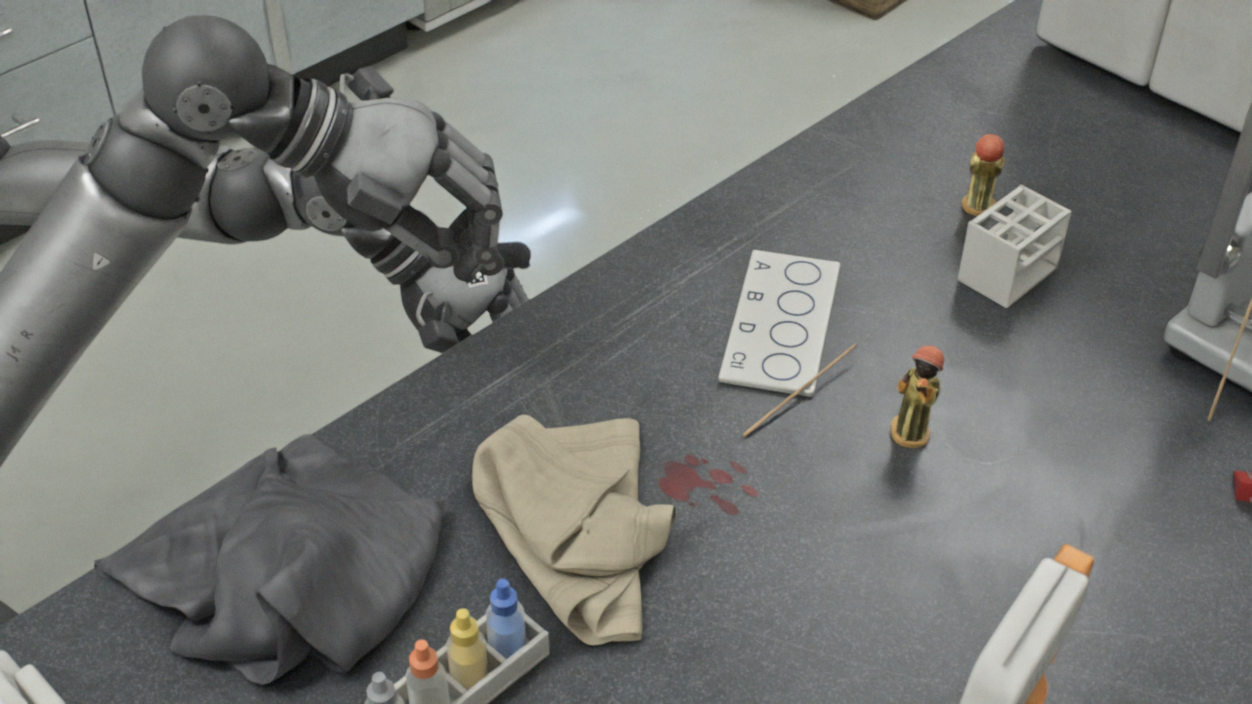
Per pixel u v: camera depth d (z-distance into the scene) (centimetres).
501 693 95.7
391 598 98.1
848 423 112.3
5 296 100.3
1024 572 102.5
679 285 123.1
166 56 95.1
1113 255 125.8
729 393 114.4
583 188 279.3
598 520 101.7
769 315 119.7
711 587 101.6
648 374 115.9
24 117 250.6
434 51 311.3
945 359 117.1
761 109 297.0
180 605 97.9
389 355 248.1
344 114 100.3
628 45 313.0
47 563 217.8
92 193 98.7
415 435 111.4
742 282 123.4
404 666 97.1
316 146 99.7
